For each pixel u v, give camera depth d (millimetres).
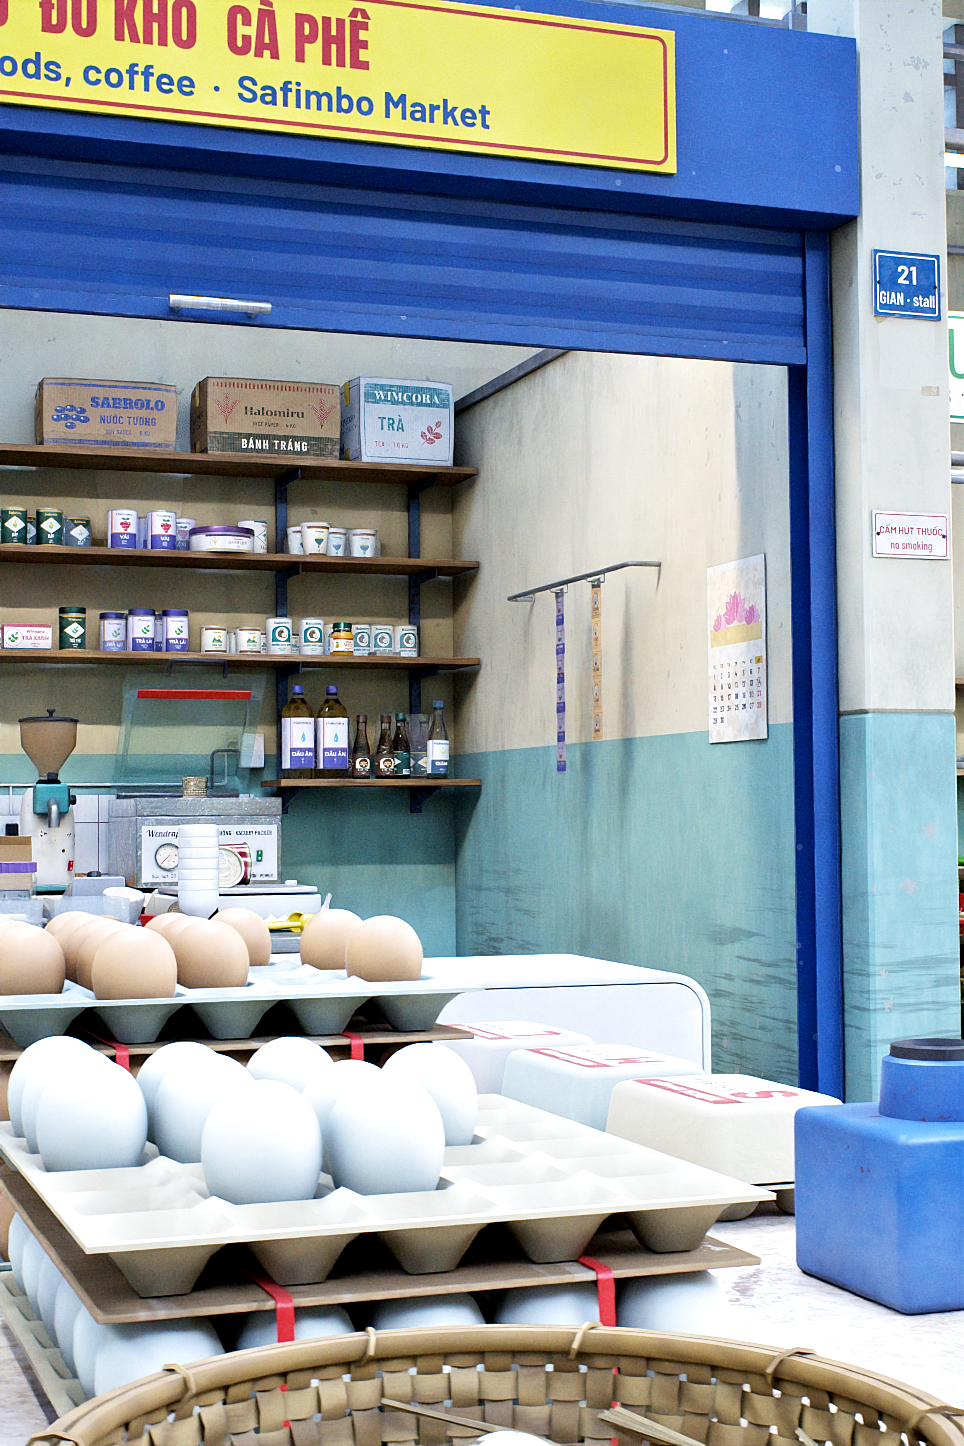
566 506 5550
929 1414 552
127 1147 852
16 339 6009
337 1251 734
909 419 4026
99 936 1081
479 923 6179
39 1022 1014
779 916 4402
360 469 6081
